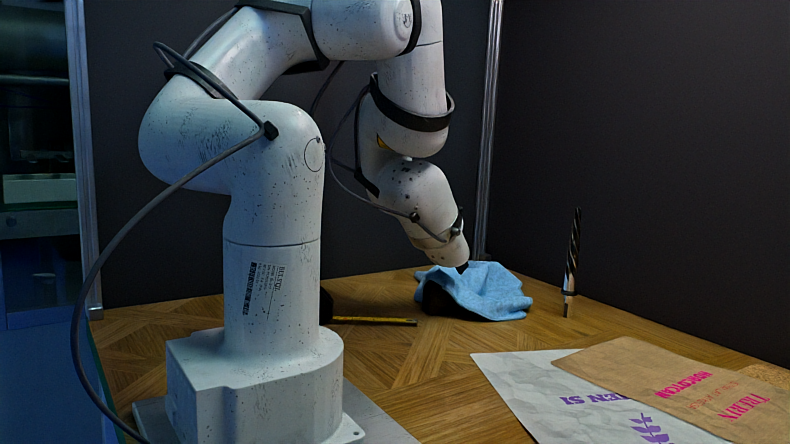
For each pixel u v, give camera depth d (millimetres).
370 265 1042
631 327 833
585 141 941
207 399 422
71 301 1103
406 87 649
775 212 710
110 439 799
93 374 1052
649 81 839
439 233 742
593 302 938
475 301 830
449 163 1097
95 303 786
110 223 792
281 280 450
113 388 592
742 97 733
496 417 569
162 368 641
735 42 735
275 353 461
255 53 567
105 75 755
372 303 885
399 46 569
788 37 685
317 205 465
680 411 582
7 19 1138
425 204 708
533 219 1050
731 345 767
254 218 437
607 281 925
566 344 760
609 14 886
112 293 810
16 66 1187
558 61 976
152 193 814
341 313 836
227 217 455
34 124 1651
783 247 706
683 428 554
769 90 706
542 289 996
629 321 857
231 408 426
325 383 470
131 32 762
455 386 629
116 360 655
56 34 1183
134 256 817
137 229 812
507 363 690
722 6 745
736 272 755
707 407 594
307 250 461
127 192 796
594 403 600
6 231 1234
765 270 725
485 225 1152
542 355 717
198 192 849
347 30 553
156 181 814
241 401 426
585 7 922
